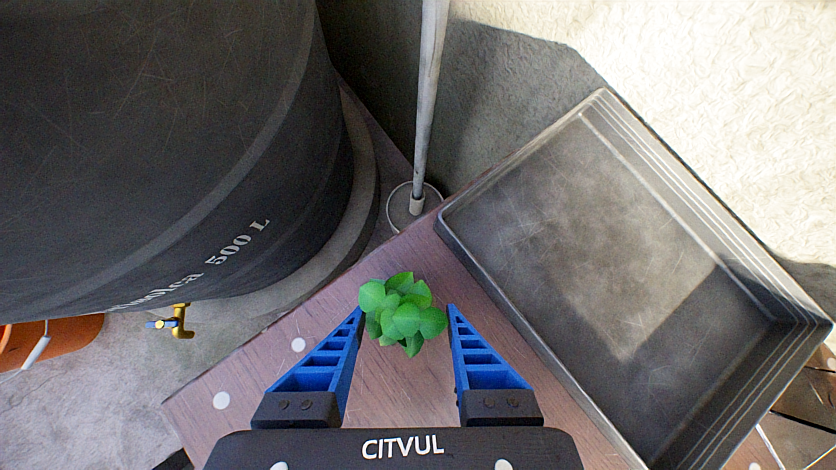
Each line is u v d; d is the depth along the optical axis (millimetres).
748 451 266
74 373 942
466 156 713
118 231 275
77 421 917
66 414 918
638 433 260
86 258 276
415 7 525
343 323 167
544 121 434
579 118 320
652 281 289
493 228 289
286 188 477
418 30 560
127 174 240
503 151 570
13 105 160
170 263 377
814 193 237
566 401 265
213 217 366
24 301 285
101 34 173
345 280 273
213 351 981
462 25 455
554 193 301
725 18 219
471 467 90
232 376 252
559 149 311
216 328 995
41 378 933
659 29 256
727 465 262
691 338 280
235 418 246
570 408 264
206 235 383
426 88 376
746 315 288
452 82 572
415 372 262
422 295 169
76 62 171
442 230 258
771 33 205
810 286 278
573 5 303
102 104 194
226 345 987
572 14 310
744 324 286
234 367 253
